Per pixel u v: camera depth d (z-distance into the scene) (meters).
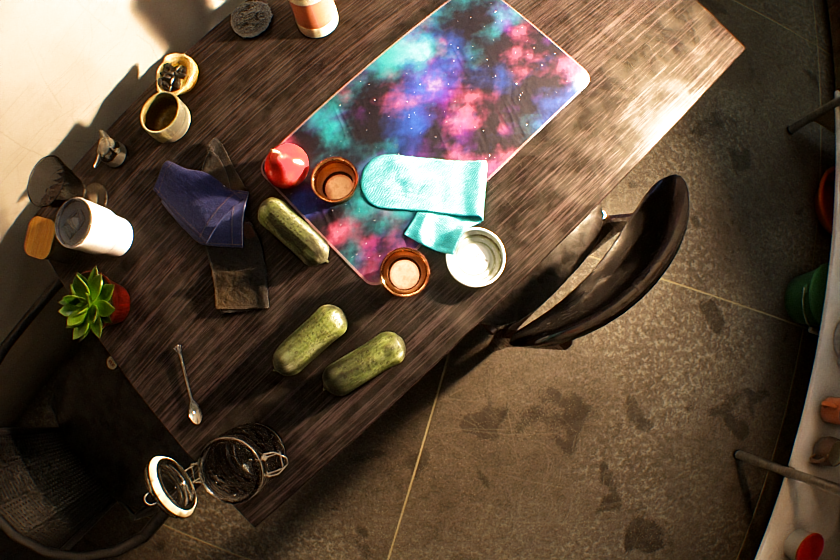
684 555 1.554
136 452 1.150
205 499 1.566
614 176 0.927
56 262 0.908
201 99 0.937
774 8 1.743
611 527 1.566
